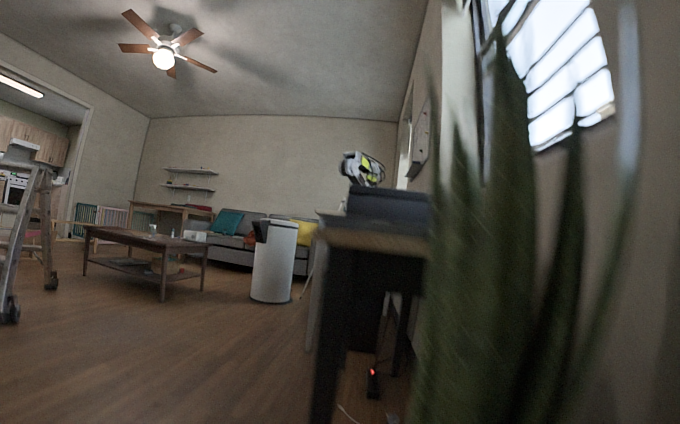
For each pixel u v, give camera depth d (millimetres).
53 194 3969
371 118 3802
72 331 854
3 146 3244
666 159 162
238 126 4127
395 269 398
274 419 689
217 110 4008
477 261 154
